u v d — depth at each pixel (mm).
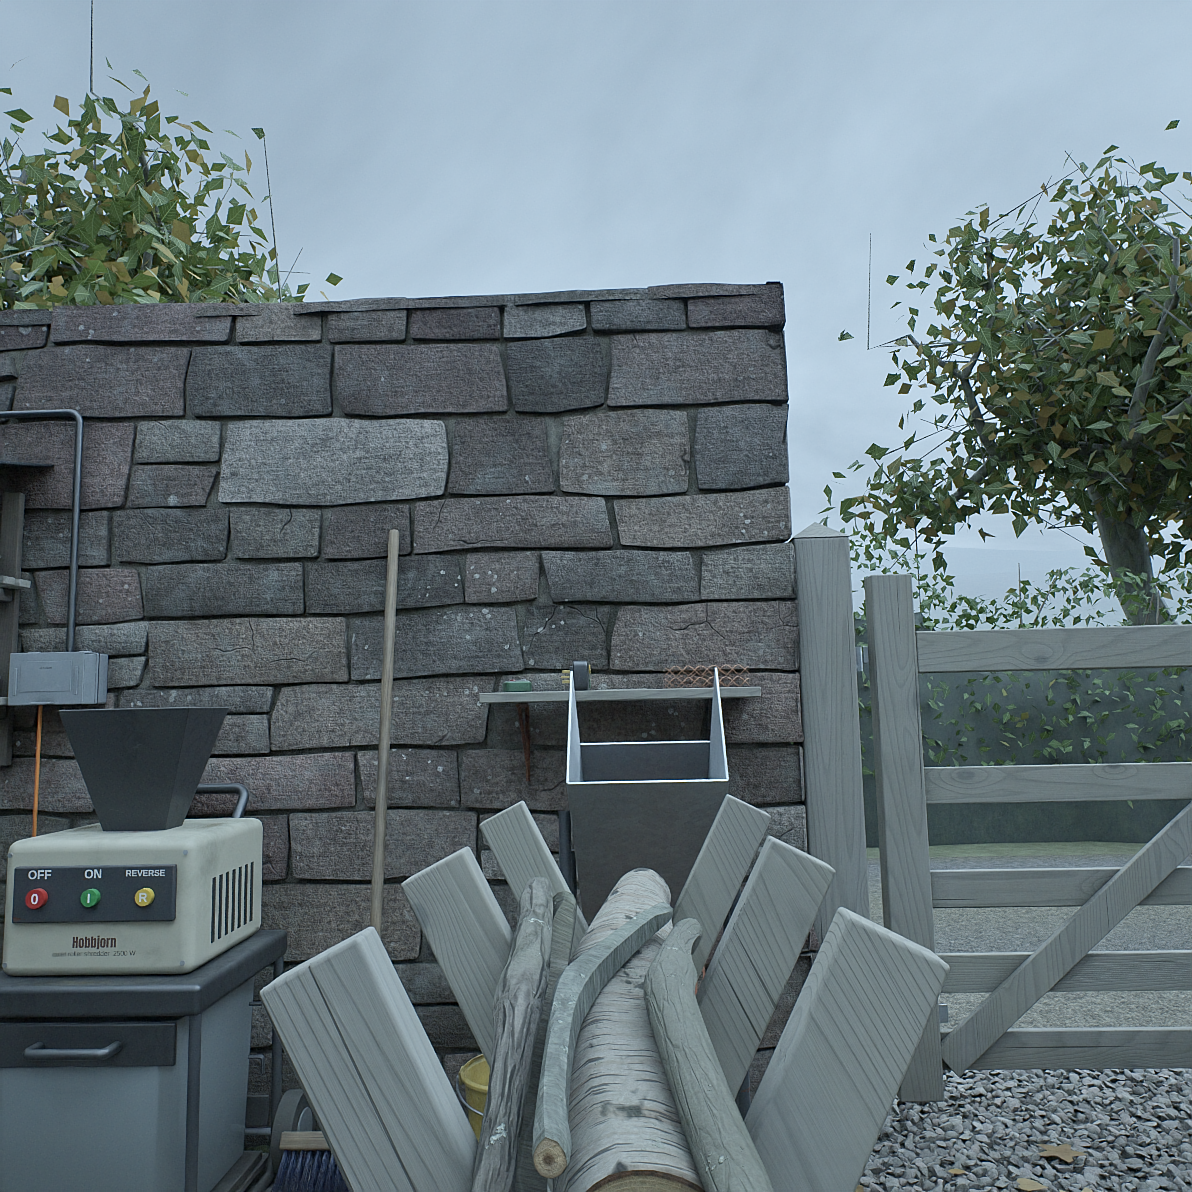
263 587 2301
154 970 1719
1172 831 2201
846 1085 526
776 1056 551
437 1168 497
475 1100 1916
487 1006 804
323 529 2331
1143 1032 2172
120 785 1863
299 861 2209
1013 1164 2006
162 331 2389
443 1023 2162
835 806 2204
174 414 2367
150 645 2295
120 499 2341
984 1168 1962
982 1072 2488
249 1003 1875
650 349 2335
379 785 2104
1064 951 2181
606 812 1483
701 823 1504
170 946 1721
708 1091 499
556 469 2323
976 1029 2169
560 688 2242
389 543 2266
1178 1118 2203
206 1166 1793
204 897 1776
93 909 1722
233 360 2365
